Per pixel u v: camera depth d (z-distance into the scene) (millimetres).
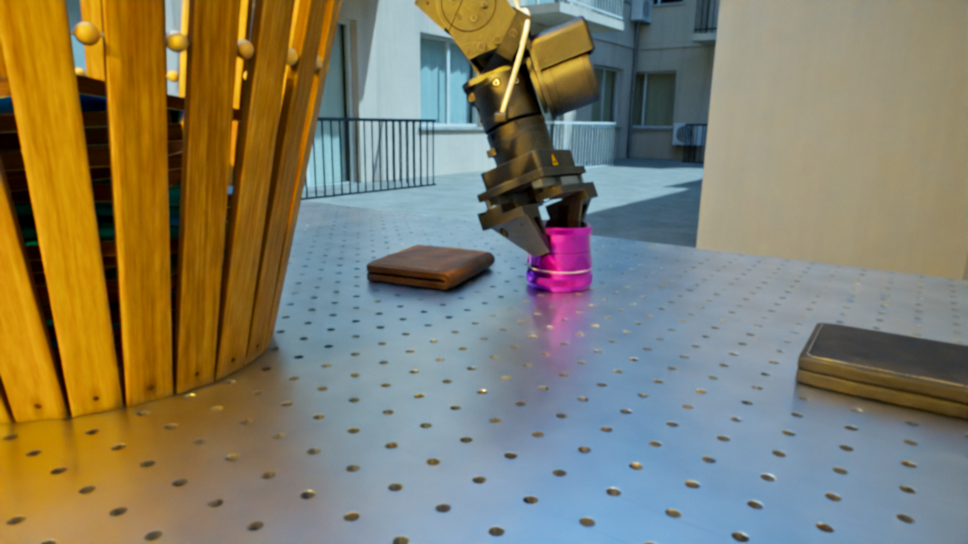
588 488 269
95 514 246
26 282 288
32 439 303
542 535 238
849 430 324
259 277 382
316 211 1064
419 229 903
